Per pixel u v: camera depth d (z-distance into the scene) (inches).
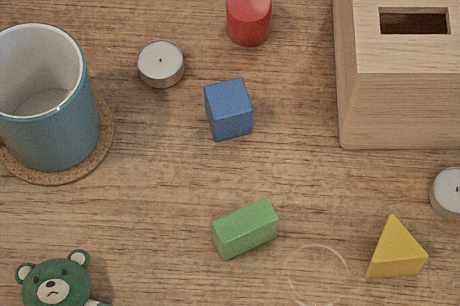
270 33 29.71
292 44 29.52
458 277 26.01
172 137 28.06
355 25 24.08
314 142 27.95
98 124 27.24
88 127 26.28
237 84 27.06
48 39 25.77
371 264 24.80
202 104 28.56
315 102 28.56
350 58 24.95
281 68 29.12
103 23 29.93
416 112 25.47
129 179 27.44
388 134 26.77
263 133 28.10
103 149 27.68
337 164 27.61
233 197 27.16
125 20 29.97
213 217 26.88
